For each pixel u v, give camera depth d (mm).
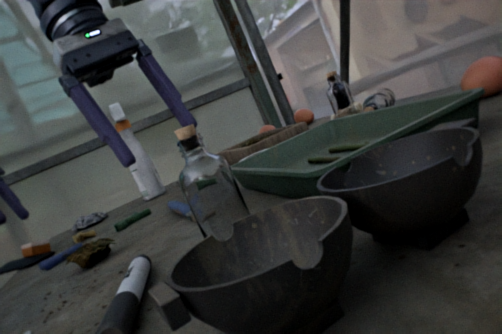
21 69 1176
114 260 447
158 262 365
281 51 1361
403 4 801
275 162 553
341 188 235
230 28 1032
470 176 173
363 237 234
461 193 173
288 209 205
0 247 1163
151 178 866
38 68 1190
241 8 1414
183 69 1310
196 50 1322
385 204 174
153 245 439
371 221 185
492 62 443
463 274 160
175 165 1307
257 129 1382
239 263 205
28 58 1182
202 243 201
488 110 402
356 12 935
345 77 1012
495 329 125
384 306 162
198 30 1323
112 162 1251
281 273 133
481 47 690
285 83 1440
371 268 196
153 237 480
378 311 160
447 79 785
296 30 1212
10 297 485
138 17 1271
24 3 1179
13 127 1171
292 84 1392
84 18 415
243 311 137
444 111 316
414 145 234
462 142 206
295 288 136
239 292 135
